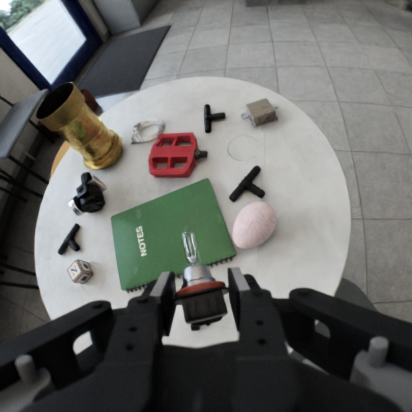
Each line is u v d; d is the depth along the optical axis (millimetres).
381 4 1445
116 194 460
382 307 623
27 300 972
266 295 83
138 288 362
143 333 54
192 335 310
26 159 1405
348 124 977
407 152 836
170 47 1667
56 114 332
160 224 393
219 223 368
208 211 382
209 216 378
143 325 58
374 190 814
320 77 1152
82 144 416
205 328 311
